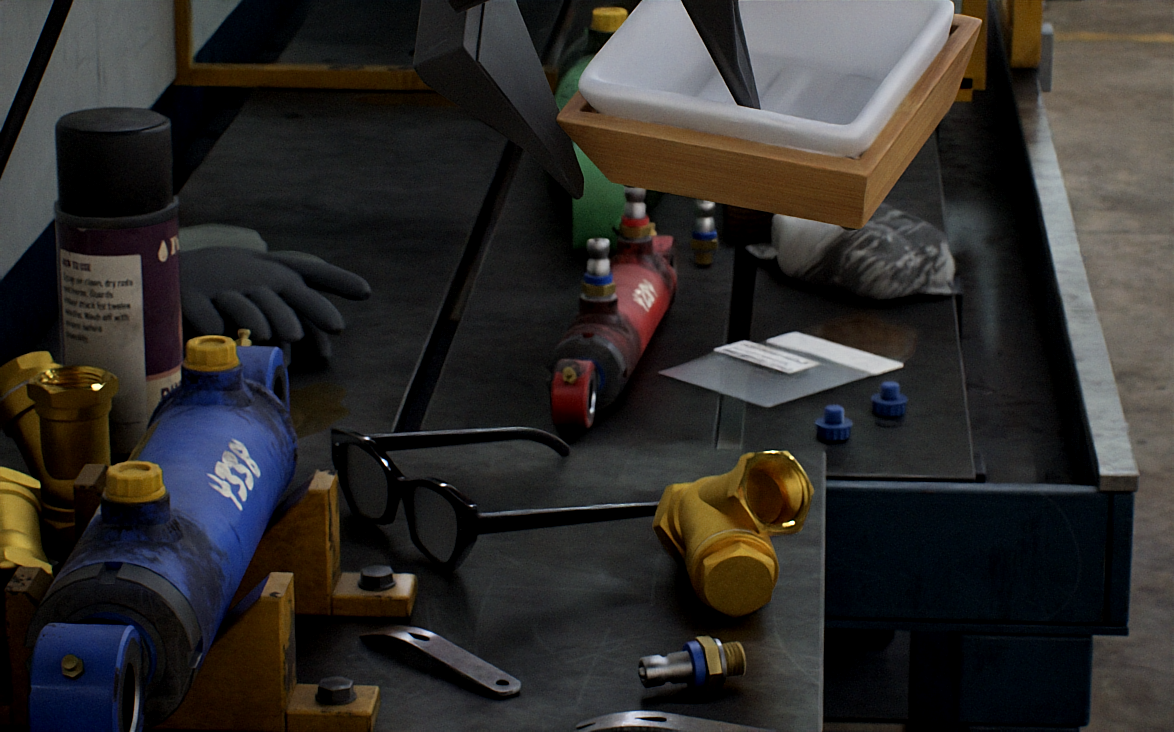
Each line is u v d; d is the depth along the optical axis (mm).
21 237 2438
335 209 2611
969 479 2022
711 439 2087
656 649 1604
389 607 1637
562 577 1694
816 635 1622
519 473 1844
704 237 2457
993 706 2008
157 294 1794
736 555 1624
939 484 1979
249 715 1504
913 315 2345
